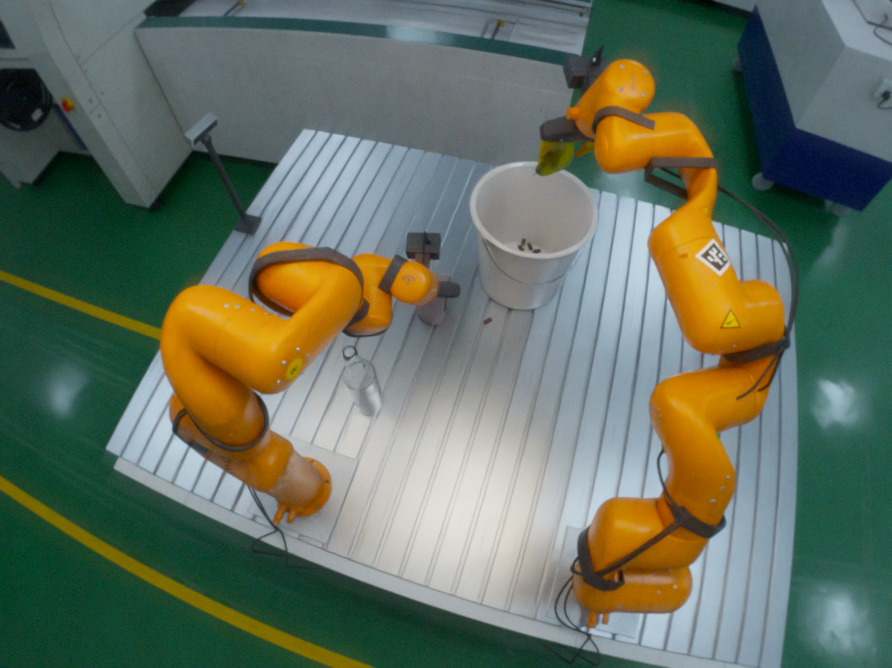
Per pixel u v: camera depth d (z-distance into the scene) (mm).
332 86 1941
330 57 1812
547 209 1182
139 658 1437
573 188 1080
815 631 1436
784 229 2375
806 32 1981
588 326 1178
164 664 1434
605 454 1022
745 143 2718
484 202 1117
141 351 2062
